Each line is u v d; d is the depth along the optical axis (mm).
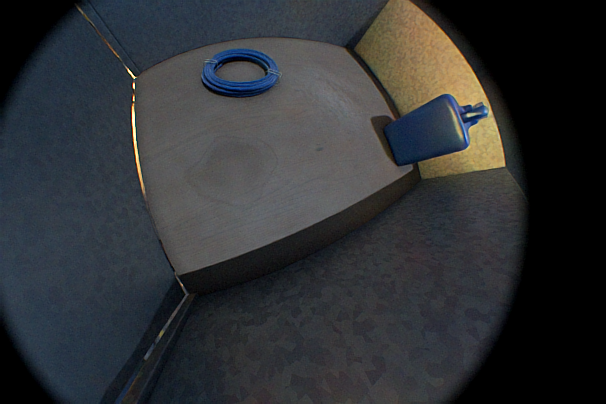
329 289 147
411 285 74
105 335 57
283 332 112
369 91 270
